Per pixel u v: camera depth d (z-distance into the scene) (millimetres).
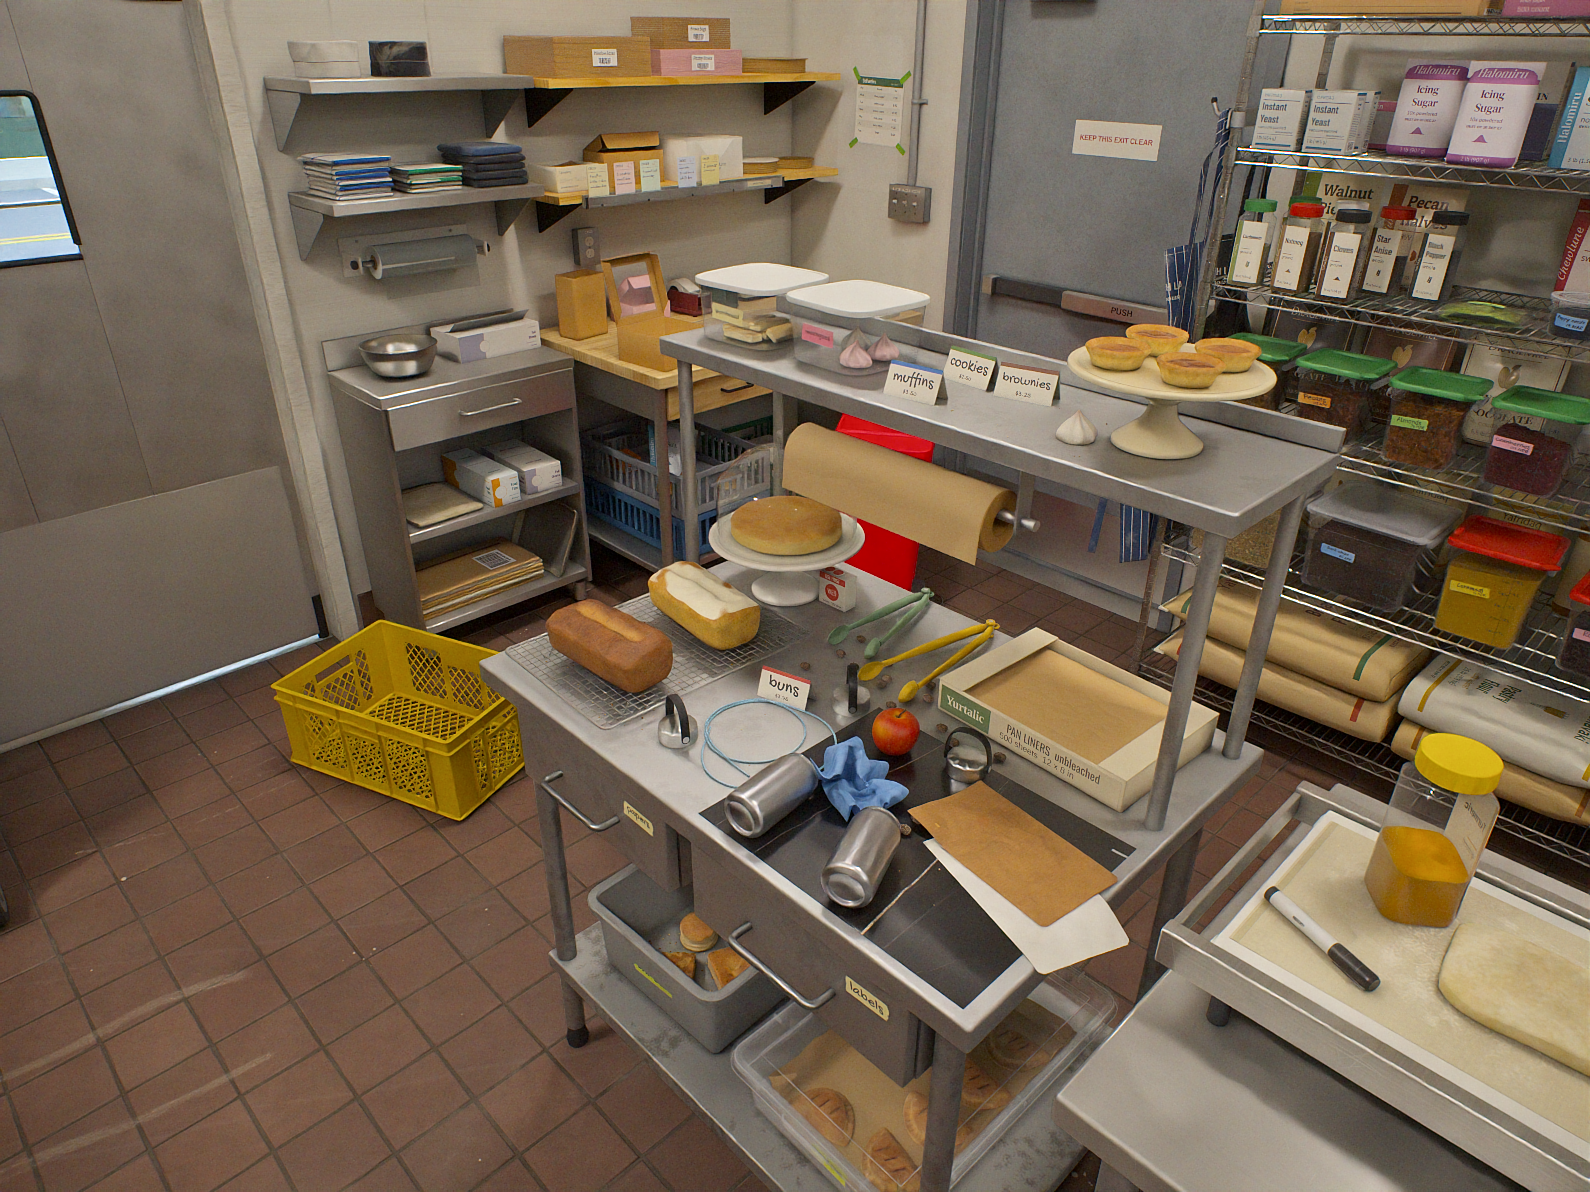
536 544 3720
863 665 1709
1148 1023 1095
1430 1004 1007
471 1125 1962
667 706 1536
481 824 2705
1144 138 3226
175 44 2676
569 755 1600
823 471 1575
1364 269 2490
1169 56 3095
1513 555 2339
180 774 2871
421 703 3177
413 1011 2188
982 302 3846
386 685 3190
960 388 1505
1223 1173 951
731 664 1704
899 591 1936
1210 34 2995
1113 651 3498
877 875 1218
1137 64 3169
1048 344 3704
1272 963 1051
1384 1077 950
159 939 2353
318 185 2839
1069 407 1433
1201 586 1195
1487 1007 981
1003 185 3628
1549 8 2025
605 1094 2024
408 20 2984
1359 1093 1025
